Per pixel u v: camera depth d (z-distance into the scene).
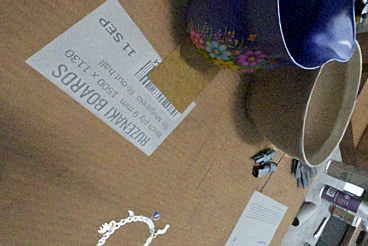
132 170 0.199
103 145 0.175
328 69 0.270
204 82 0.225
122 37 0.160
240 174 0.326
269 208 0.435
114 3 0.151
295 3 0.171
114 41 0.158
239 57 0.141
